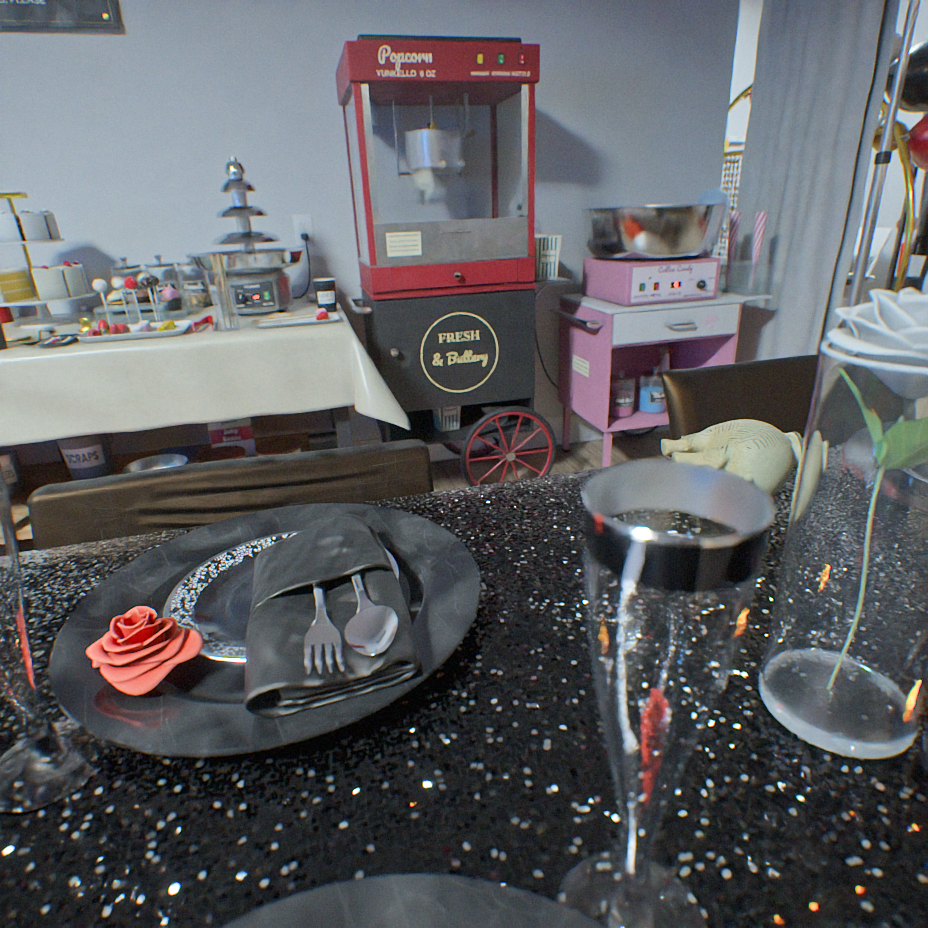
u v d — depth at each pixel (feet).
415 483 2.485
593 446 9.438
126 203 7.011
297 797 1.155
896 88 6.294
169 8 6.471
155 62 6.608
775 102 7.776
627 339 7.282
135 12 6.413
